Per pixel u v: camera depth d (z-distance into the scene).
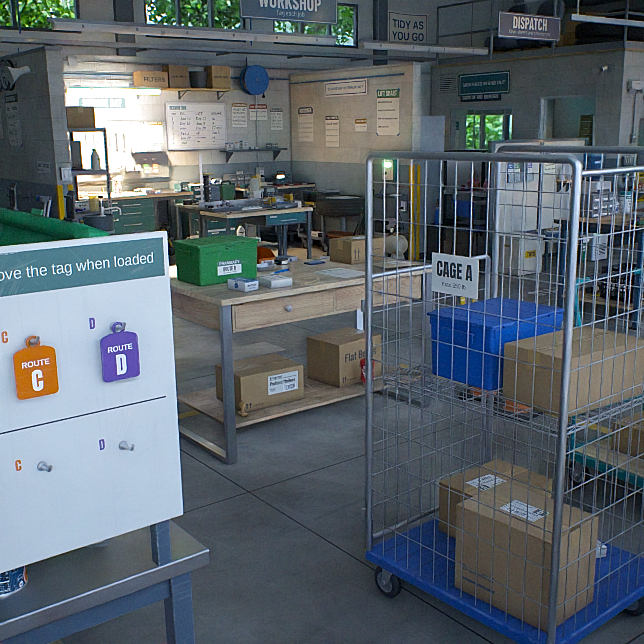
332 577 3.204
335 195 11.135
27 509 1.434
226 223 8.577
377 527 3.596
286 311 4.358
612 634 2.821
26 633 1.530
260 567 3.285
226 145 11.498
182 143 11.211
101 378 1.475
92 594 1.553
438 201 10.164
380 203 10.903
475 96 13.029
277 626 2.896
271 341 6.732
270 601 3.049
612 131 11.227
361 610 2.984
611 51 11.040
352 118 11.093
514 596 2.578
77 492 1.485
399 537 3.105
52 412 1.431
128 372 1.483
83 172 7.928
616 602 2.663
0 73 8.108
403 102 10.276
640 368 2.584
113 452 1.515
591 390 2.458
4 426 1.384
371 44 11.184
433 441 4.559
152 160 10.981
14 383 1.382
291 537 3.521
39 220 1.833
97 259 1.431
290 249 11.727
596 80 11.303
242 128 11.750
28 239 1.943
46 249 1.374
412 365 6.000
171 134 11.091
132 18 10.509
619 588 2.743
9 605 1.509
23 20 17.838
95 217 7.678
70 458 1.466
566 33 13.128
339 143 11.390
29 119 8.031
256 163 11.991
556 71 11.788
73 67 10.168
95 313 1.446
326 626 2.892
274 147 11.915
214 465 4.283
